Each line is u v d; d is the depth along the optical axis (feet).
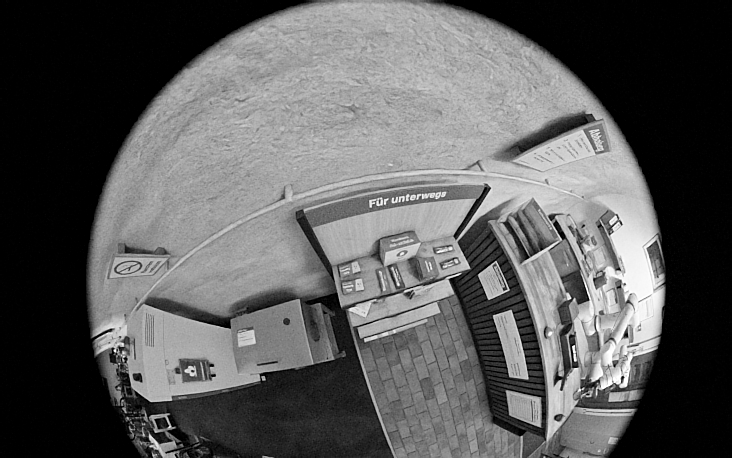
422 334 5.387
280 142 0.738
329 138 0.900
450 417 4.336
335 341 4.994
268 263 2.875
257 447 3.535
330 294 5.836
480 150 1.265
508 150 1.179
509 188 2.351
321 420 4.335
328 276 4.476
